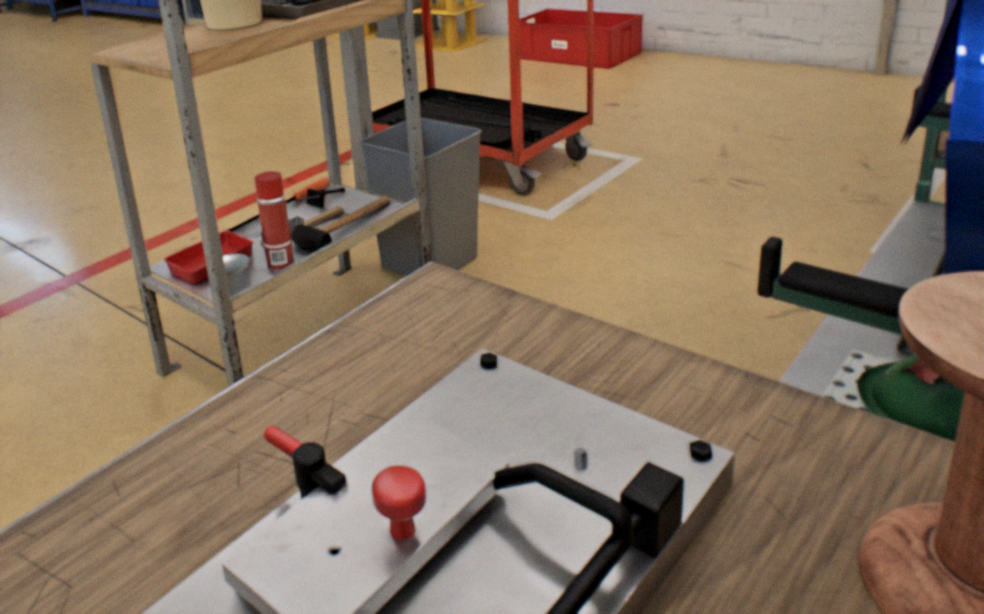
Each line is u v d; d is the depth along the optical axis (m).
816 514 0.437
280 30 1.763
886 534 0.403
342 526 0.407
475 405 0.514
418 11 5.151
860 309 1.097
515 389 0.524
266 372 0.605
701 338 2.058
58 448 1.903
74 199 3.358
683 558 0.419
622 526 0.376
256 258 2.049
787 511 0.441
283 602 0.369
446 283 0.701
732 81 3.962
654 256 2.463
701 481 0.437
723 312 2.155
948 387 1.366
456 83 4.390
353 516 0.413
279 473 0.505
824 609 0.386
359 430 0.535
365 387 0.577
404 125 2.563
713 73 4.112
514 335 0.619
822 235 2.483
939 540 0.381
